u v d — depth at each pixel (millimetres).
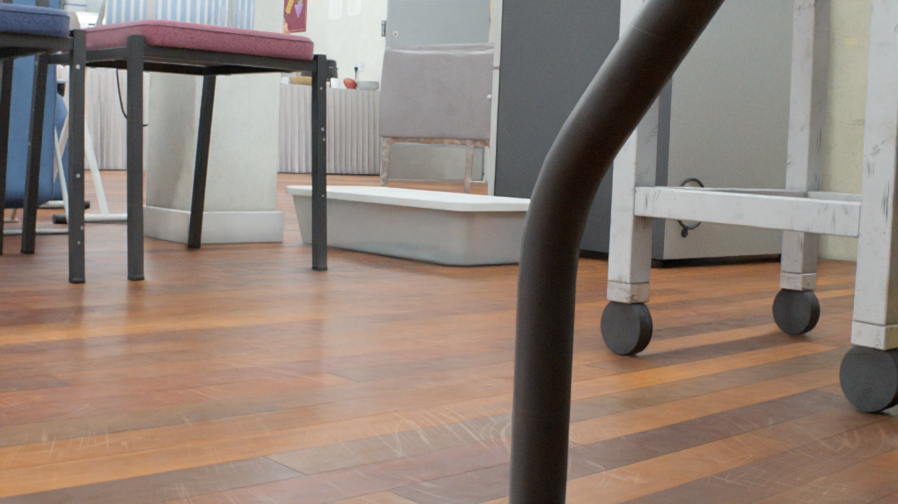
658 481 829
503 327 1548
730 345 1469
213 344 1313
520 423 468
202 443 876
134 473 784
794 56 1559
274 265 2206
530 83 2771
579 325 1595
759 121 2664
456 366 1251
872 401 1078
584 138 437
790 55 2734
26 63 2588
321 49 10717
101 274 1927
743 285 2207
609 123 431
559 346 463
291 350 1301
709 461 889
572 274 464
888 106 1055
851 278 2434
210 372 1152
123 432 894
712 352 1409
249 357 1245
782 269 1580
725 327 1630
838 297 2063
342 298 1771
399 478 811
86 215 3044
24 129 2601
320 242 2149
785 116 2738
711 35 2515
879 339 1066
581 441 941
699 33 411
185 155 2592
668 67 416
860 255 1082
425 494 776
